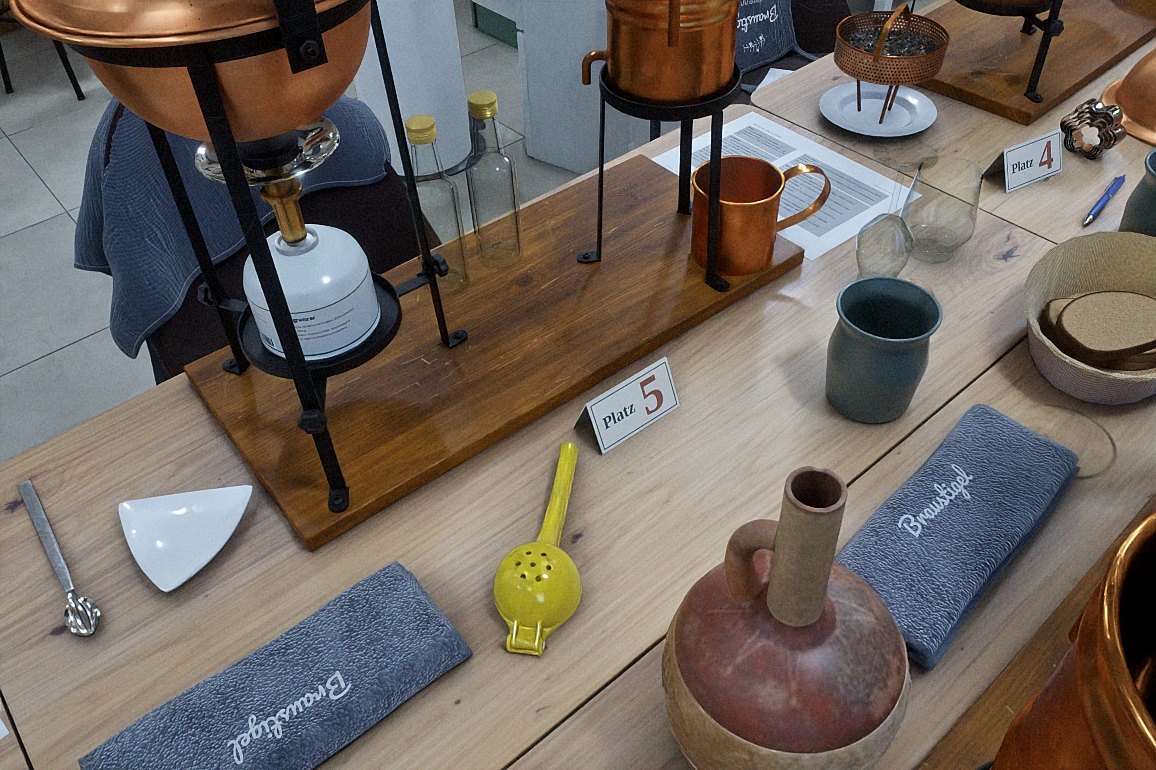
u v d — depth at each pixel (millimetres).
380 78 2436
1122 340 907
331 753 666
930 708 684
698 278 1034
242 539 824
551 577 726
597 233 1053
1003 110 1295
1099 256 997
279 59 587
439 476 867
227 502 842
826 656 547
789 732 537
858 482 841
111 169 1272
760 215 981
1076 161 1211
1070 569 765
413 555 804
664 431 896
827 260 1080
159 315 1296
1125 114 1272
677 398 915
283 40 548
